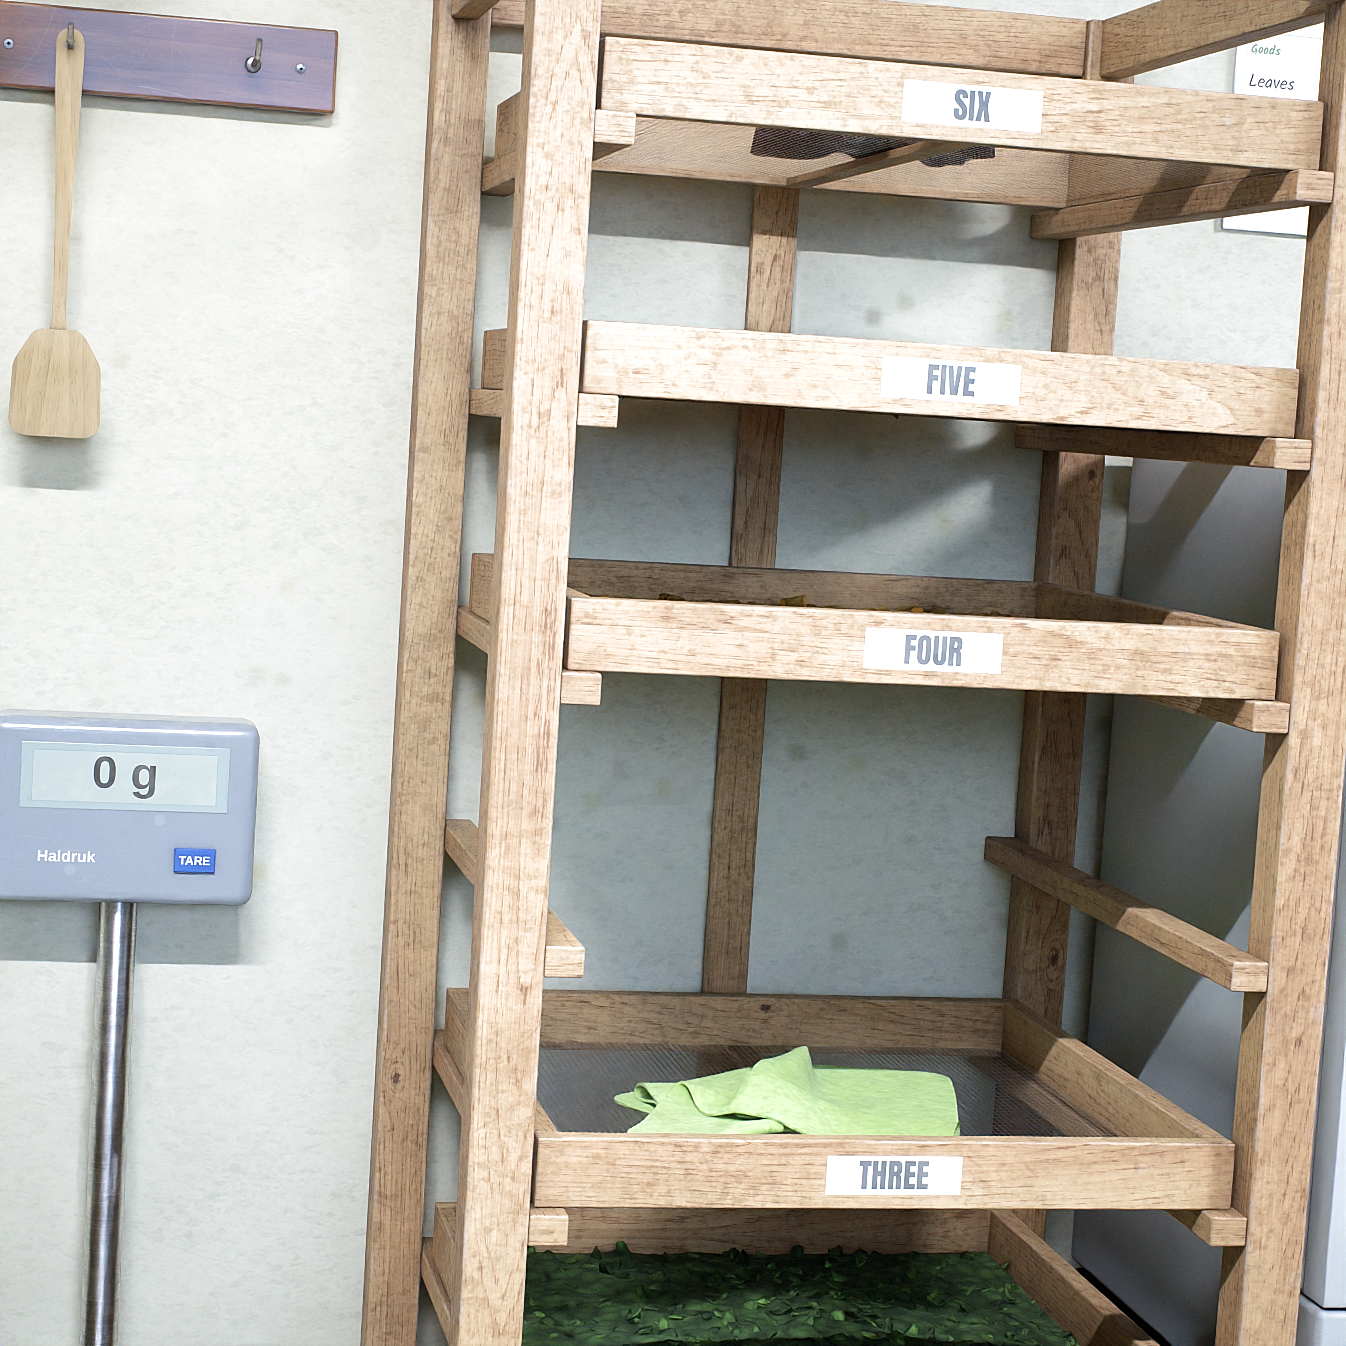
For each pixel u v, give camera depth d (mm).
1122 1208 2079
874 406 1978
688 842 2566
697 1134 2020
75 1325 2498
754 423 2521
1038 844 2583
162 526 2442
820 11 2472
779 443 2528
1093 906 2338
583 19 1890
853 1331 2278
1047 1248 2457
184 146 2413
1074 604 2423
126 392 2425
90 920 2464
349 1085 2526
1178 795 2426
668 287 2510
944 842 2616
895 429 2566
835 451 2557
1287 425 2042
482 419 2489
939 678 2004
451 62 2404
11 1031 2460
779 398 1964
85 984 2469
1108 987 2567
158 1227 2504
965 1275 2489
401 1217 2498
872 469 2565
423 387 2428
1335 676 2048
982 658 2009
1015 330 2579
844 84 1947
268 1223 2524
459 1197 1987
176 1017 2488
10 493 2414
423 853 2469
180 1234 2508
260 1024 2504
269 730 2479
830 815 2591
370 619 2487
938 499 2581
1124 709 2557
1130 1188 2078
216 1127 2505
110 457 2427
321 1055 2518
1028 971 2594
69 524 2426
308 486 2464
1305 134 2018
